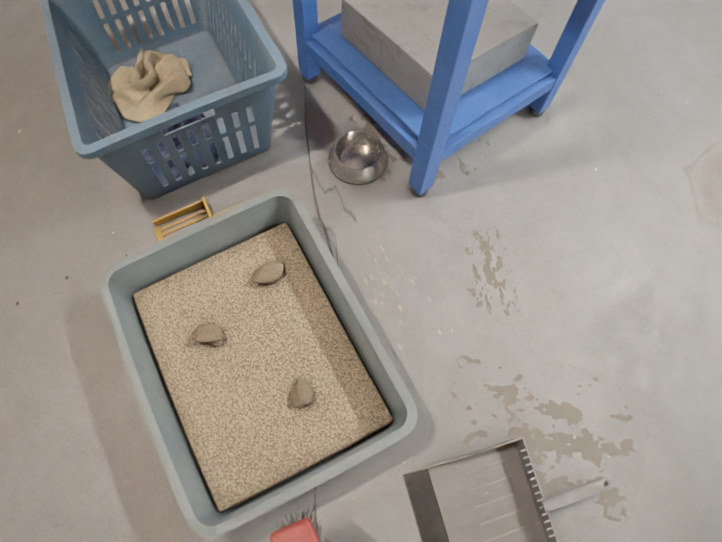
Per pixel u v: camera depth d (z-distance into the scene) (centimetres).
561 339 91.1
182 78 109.5
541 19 127.1
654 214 103.0
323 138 107.7
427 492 79.4
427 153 87.4
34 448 80.0
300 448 78.1
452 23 61.4
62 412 82.8
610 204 103.5
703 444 83.4
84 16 101.8
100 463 79.7
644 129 112.8
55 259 94.6
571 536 77.2
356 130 104.1
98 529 75.3
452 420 84.9
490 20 89.7
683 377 88.5
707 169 108.9
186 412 79.7
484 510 78.5
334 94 112.9
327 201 101.4
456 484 80.2
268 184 102.7
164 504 77.6
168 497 78.1
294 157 105.5
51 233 96.9
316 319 86.8
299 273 90.1
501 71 97.7
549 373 88.5
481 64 89.2
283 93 112.7
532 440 83.5
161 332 84.9
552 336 91.3
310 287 89.1
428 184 98.2
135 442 81.5
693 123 114.6
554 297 94.5
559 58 95.1
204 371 82.5
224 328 85.6
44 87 113.1
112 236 97.0
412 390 86.8
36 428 81.4
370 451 71.2
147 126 76.4
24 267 93.7
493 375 88.2
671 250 99.6
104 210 99.3
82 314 90.3
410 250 97.6
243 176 103.3
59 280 92.8
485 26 88.9
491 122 94.4
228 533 76.3
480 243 98.6
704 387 87.8
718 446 83.2
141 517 76.6
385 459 82.0
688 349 90.8
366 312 92.3
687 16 132.6
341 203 101.3
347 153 105.6
